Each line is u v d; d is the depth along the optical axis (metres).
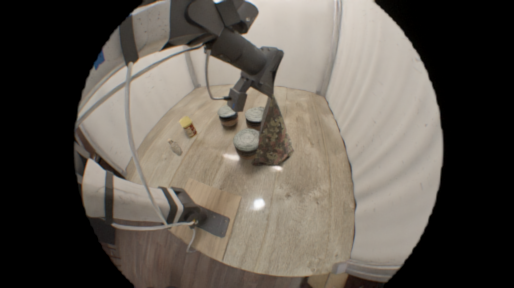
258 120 0.438
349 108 0.419
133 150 0.052
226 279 0.484
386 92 0.155
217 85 0.956
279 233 0.261
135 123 0.444
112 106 0.204
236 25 0.097
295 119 0.569
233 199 0.318
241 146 0.353
